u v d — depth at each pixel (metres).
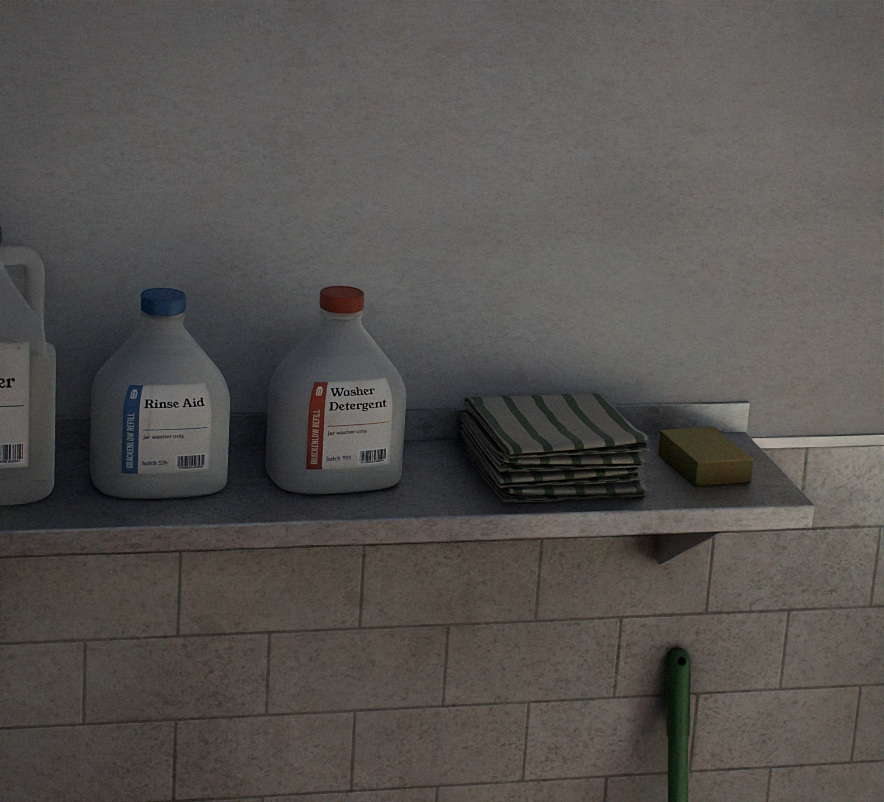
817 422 2.940
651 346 2.861
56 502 2.601
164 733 2.880
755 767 3.072
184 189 2.680
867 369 2.931
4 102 2.607
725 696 3.029
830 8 2.776
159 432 2.595
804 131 2.816
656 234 2.817
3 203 2.642
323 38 2.660
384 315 2.777
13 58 2.595
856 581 3.018
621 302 2.835
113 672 2.841
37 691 2.828
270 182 2.698
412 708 2.940
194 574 2.824
